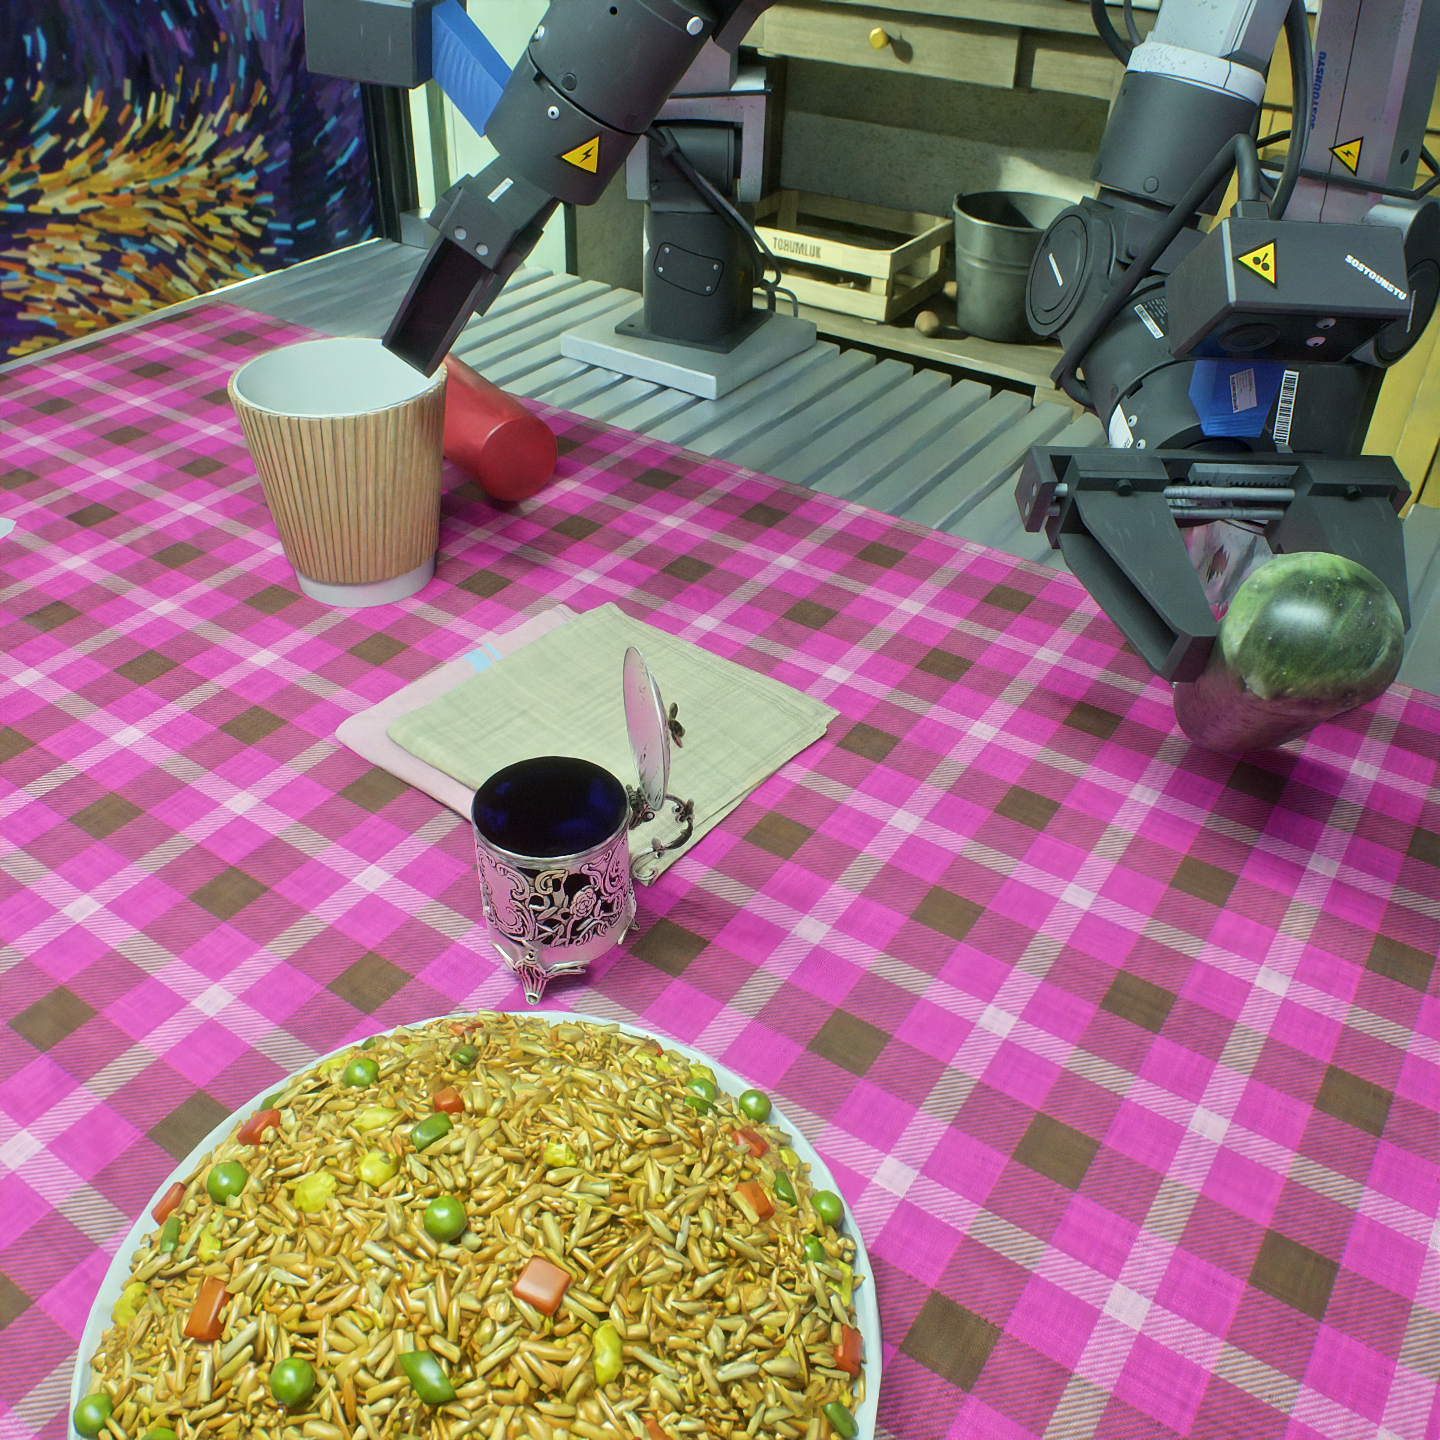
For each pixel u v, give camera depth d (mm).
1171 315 468
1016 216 2530
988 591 699
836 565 716
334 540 637
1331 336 449
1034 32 2077
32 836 523
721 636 656
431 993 464
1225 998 473
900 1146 419
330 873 512
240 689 608
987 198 2507
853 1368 330
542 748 565
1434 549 758
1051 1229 396
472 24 536
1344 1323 373
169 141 966
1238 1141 423
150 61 930
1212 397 481
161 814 536
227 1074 433
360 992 464
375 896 502
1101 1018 464
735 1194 342
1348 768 585
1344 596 398
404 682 616
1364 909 512
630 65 502
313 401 675
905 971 480
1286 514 506
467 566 704
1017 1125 427
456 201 496
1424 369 2012
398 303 1032
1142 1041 456
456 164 2546
